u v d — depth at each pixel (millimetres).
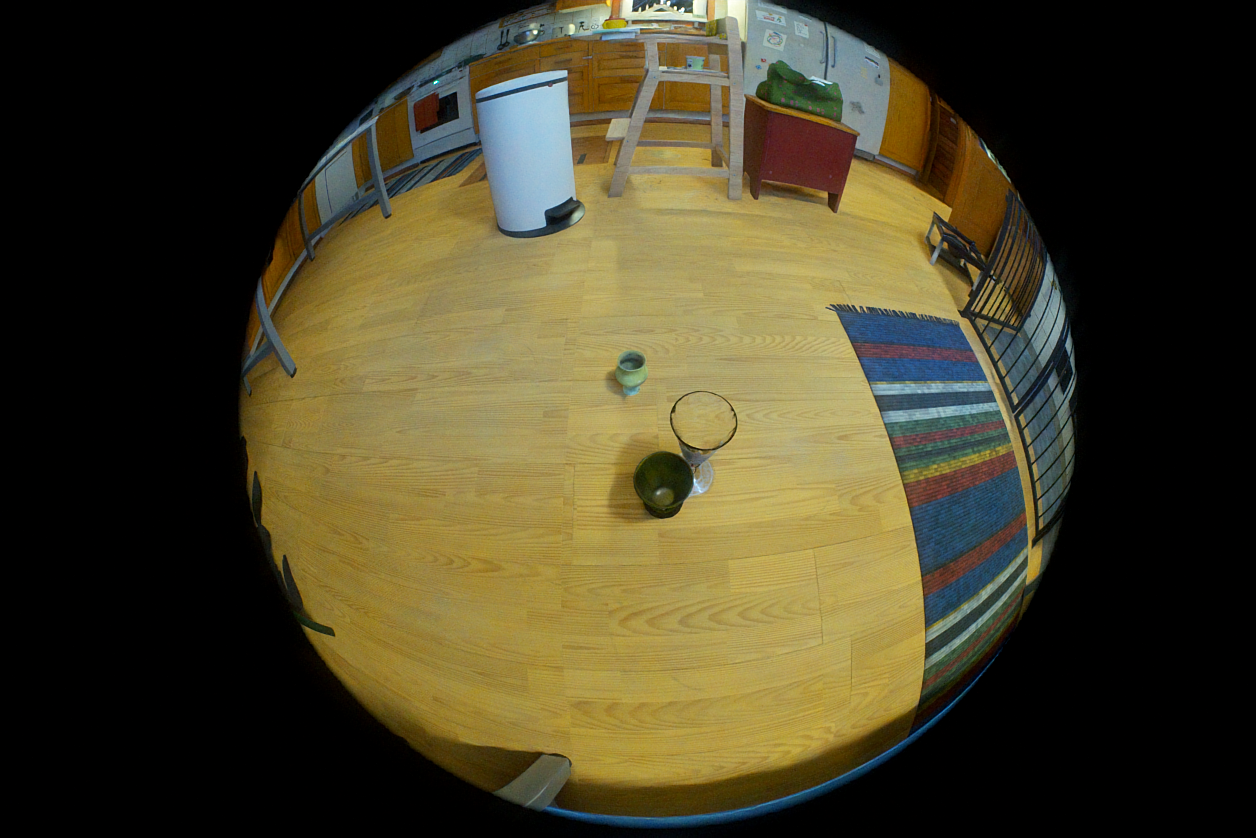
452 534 597
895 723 350
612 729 421
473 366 807
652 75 808
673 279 978
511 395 766
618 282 966
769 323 901
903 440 723
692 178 1387
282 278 1053
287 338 914
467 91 1447
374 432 700
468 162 1703
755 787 317
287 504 544
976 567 533
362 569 520
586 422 737
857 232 1240
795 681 468
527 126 772
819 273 1039
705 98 1814
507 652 488
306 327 933
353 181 1587
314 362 824
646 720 435
